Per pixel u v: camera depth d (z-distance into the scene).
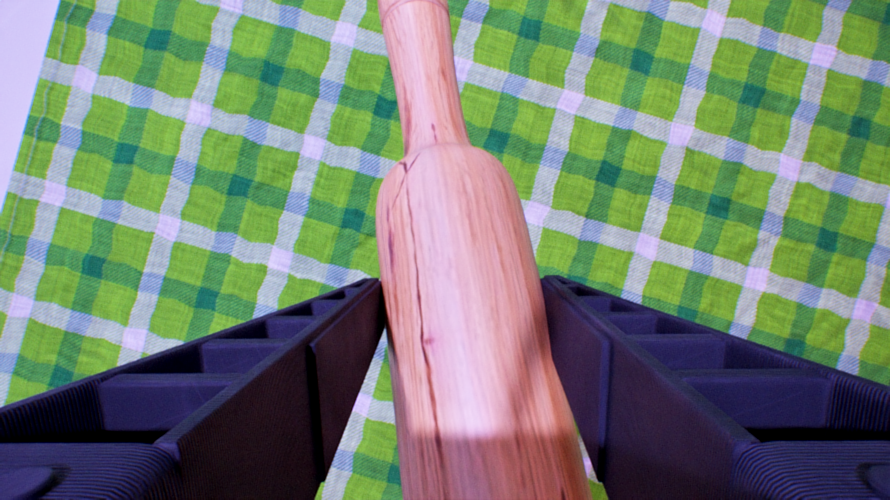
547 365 0.107
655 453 0.052
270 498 0.056
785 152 0.341
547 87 0.338
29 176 0.334
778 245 0.342
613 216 0.340
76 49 0.333
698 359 0.065
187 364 0.065
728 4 0.339
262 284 0.337
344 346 0.086
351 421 0.339
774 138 0.341
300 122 0.336
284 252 0.337
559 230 0.340
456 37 0.337
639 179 0.340
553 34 0.338
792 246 0.342
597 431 0.072
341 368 0.084
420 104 0.142
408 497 0.102
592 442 0.075
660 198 0.340
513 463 0.094
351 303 0.096
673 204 0.341
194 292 0.336
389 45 0.158
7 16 0.333
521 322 0.107
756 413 0.051
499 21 0.337
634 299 0.341
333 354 0.079
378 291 0.120
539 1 0.337
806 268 0.343
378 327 0.120
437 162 0.122
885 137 0.342
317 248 0.337
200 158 0.335
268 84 0.335
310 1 0.335
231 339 0.069
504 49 0.337
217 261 0.336
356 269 0.338
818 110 0.341
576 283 0.111
